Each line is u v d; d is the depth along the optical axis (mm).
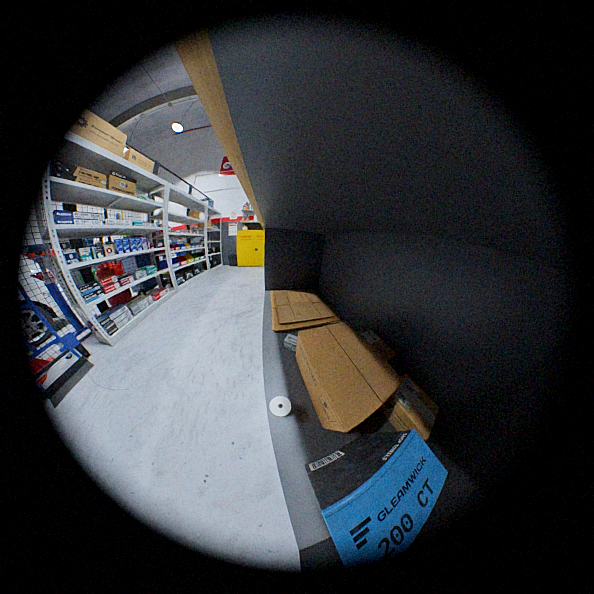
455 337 114
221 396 271
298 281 1221
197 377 299
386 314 459
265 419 235
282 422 182
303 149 76
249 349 597
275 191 228
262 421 224
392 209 191
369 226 430
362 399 148
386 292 463
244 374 428
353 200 228
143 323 334
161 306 649
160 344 318
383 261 467
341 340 347
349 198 222
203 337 564
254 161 95
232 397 289
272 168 124
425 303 256
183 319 638
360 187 154
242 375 419
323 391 188
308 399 274
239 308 1008
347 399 155
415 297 304
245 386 366
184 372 279
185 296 991
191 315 723
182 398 157
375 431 115
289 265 1109
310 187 201
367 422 157
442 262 176
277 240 959
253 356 555
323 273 1172
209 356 452
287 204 335
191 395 198
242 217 2406
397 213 198
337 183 164
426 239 222
